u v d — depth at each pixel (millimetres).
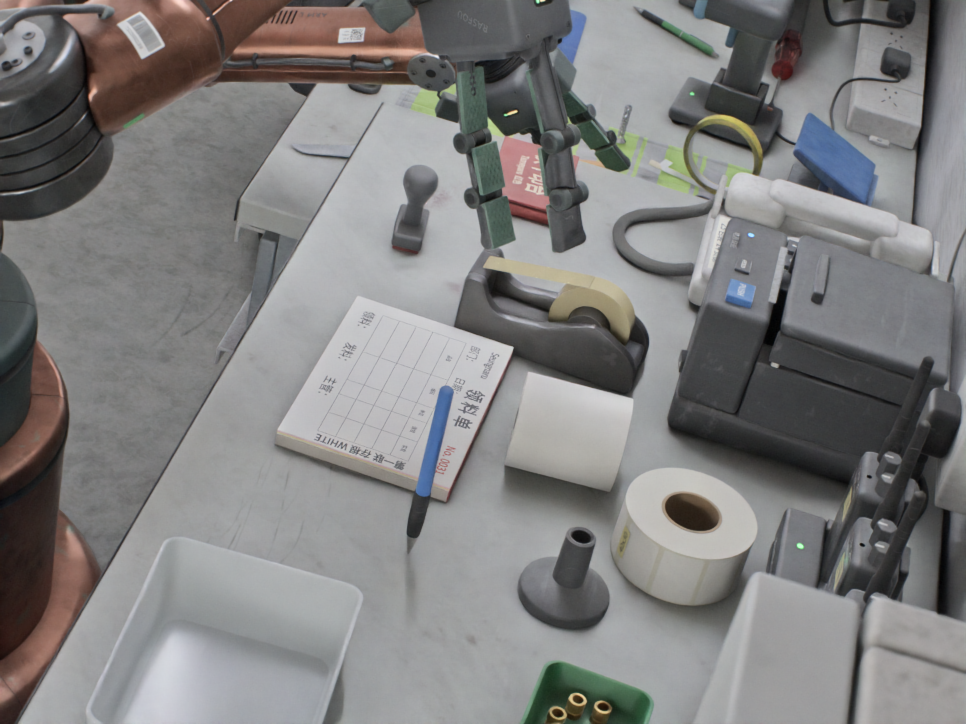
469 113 1393
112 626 1242
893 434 1328
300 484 1390
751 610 302
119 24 1196
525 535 1400
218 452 1397
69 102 1167
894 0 2591
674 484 1409
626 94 2335
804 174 2250
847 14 2667
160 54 1199
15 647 2179
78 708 1182
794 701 288
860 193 2165
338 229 1655
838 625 304
